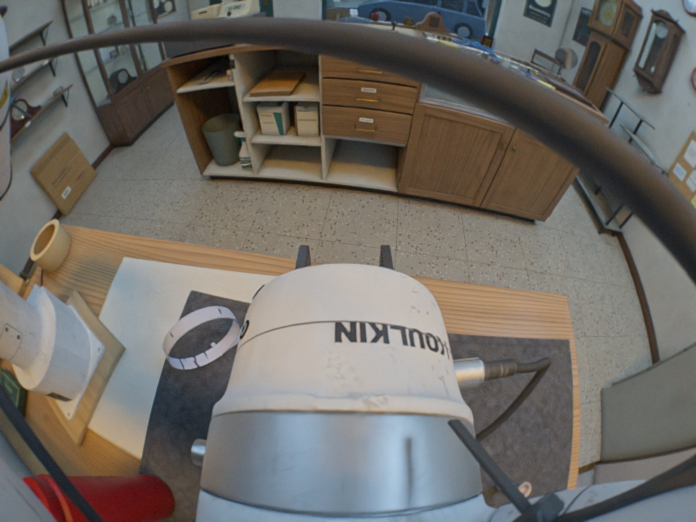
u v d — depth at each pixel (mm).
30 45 545
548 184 1302
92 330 262
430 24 2400
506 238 1558
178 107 1225
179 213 1583
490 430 98
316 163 1697
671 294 974
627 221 1472
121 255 342
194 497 181
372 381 63
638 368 1034
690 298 779
